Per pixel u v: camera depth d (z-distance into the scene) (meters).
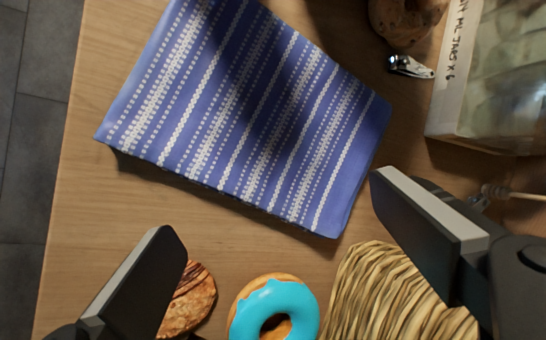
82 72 0.153
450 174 0.286
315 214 0.204
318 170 0.208
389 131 0.246
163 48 0.156
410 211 0.053
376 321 0.172
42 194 0.828
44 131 0.810
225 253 0.200
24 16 0.759
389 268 0.193
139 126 0.154
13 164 0.792
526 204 0.309
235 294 0.208
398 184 0.060
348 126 0.213
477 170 0.303
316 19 0.204
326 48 0.210
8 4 0.744
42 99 0.799
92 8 0.151
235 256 0.203
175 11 0.156
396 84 0.242
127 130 0.150
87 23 0.151
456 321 0.136
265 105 0.186
